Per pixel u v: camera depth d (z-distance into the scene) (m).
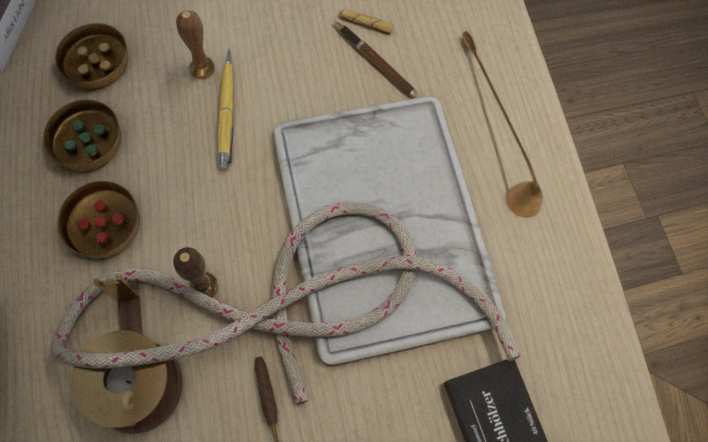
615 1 1.878
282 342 0.563
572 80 1.772
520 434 0.535
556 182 0.640
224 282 0.592
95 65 0.665
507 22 0.705
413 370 0.571
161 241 0.603
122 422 0.494
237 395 0.557
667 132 1.728
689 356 1.515
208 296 0.572
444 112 0.662
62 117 0.636
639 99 1.761
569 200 0.633
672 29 1.852
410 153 0.633
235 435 0.546
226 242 0.605
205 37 0.683
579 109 1.741
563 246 0.616
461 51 0.689
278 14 0.697
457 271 0.593
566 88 1.762
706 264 1.599
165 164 0.630
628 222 1.630
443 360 0.575
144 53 0.674
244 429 0.548
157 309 0.580
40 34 0.678
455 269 0.594
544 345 0.582
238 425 0.549
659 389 1.486
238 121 0.650
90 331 0.571
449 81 0.675
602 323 0.591
